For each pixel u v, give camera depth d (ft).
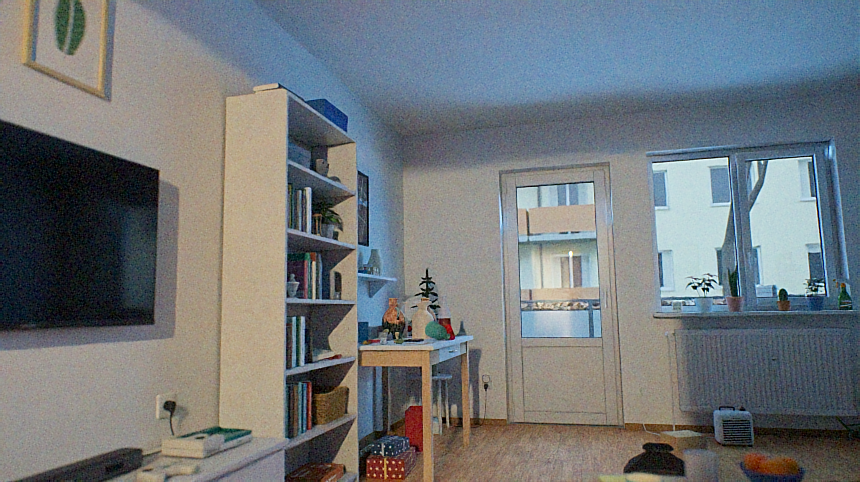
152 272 6.682
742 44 11.343
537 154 15.831
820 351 13.226
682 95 14.039
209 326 7.954
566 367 15.418
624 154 15.204
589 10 9.936
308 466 9.732
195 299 7.700
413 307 15.174
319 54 11.443
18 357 5.287
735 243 14.700
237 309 8.082
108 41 6.485
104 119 6.376
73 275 5.656
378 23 10.252
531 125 15.963
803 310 14.055
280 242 8.012
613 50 11.504
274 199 8.110
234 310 8.094
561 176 15.908
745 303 14.407
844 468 10.741
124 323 6.246
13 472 5.189
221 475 5.940
